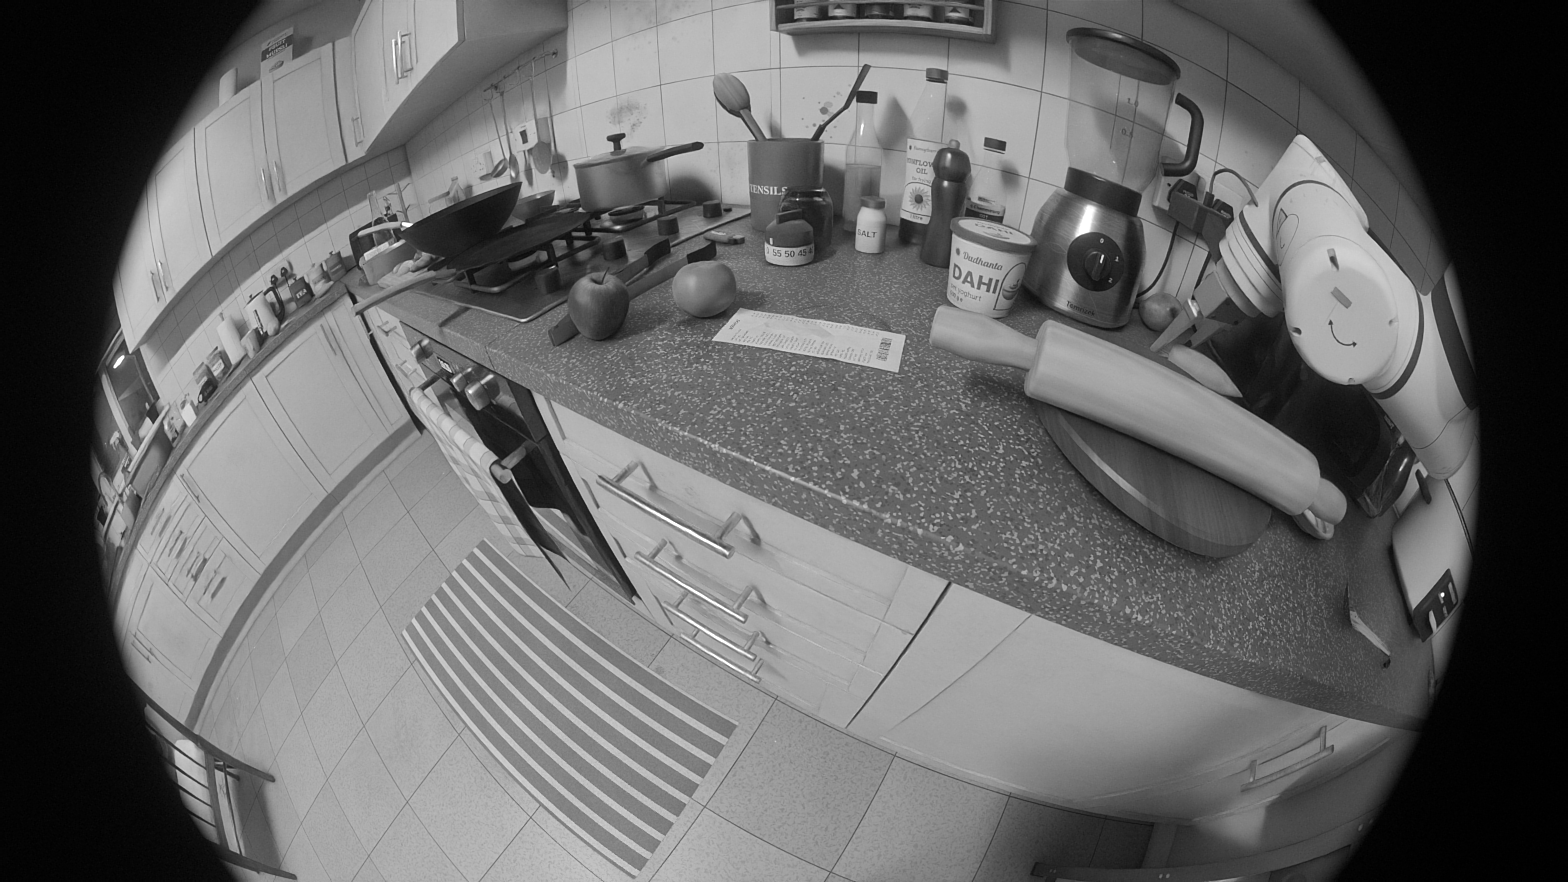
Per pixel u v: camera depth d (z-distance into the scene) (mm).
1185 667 172
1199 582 183
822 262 519
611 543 679
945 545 223
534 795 706
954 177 432
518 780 726
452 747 748
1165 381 185
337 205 1033
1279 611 148
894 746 698
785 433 284
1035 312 438
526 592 1128
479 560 1195
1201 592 177
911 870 618
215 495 563
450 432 571
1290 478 141
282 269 857
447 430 575
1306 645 120
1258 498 176
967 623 304
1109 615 187
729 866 643
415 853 468
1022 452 270
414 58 457
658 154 559
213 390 570
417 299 578
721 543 345
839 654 478
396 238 1118
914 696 461
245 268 646
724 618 626
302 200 817
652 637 1062
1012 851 608
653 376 335
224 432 595
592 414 344
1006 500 241
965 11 331
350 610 973
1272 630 141
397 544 1212
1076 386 209
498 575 1162
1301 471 136
